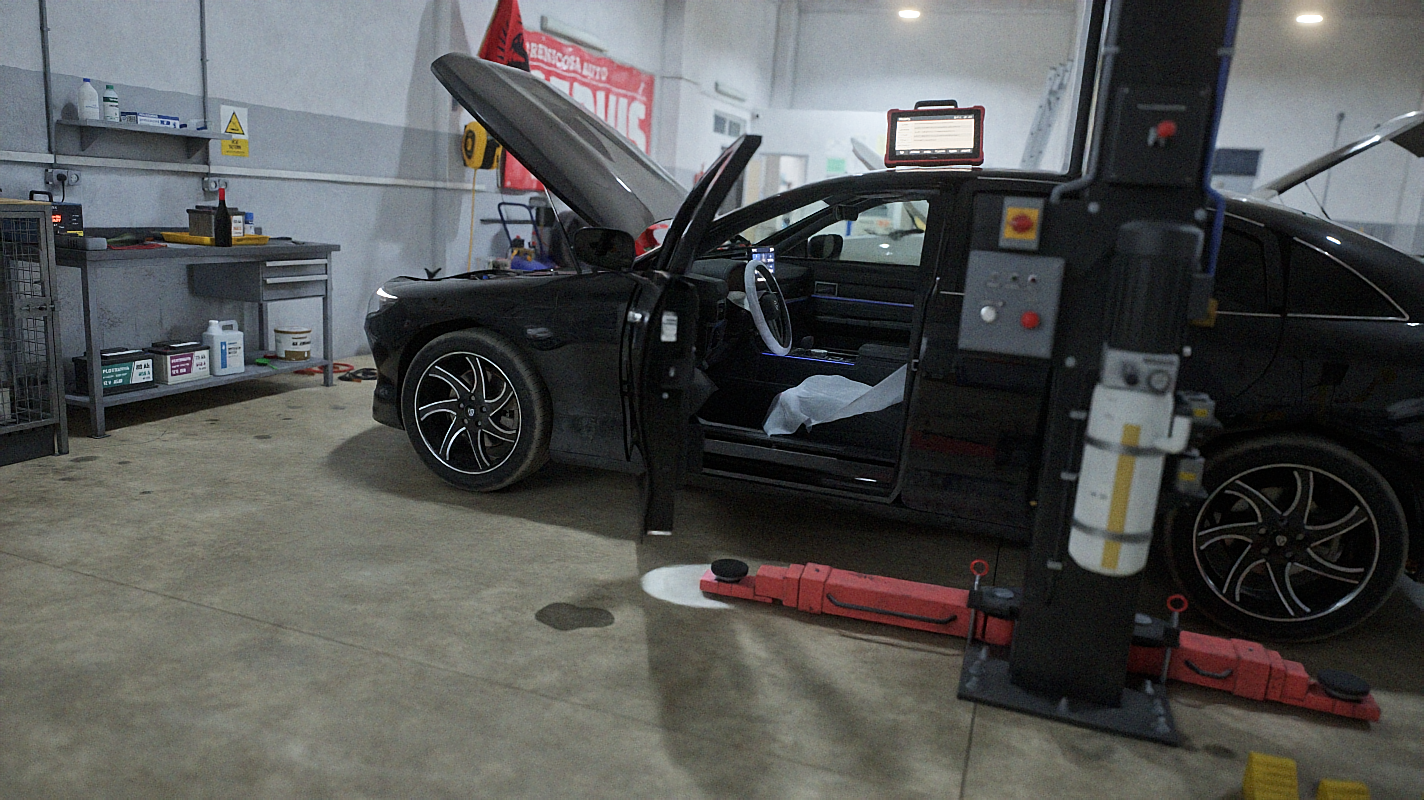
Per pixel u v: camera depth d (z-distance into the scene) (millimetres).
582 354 3617
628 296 3533
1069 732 2371
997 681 2572
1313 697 2522
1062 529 2413
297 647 2523
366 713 2235
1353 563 2899
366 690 2336
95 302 4193
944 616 2817
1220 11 2128
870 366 4065
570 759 2112
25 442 3882
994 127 14587
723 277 3742
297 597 2822
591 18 9305
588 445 3707
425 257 7314
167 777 1947
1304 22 13010
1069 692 2506
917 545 3649
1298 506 2907
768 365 4219
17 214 3698
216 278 5184
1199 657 2601
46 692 2223
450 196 7313
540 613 2832
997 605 2747
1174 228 2067
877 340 4915
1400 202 12993
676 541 3511
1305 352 2820
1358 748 2387
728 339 4039
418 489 3895
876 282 4855
